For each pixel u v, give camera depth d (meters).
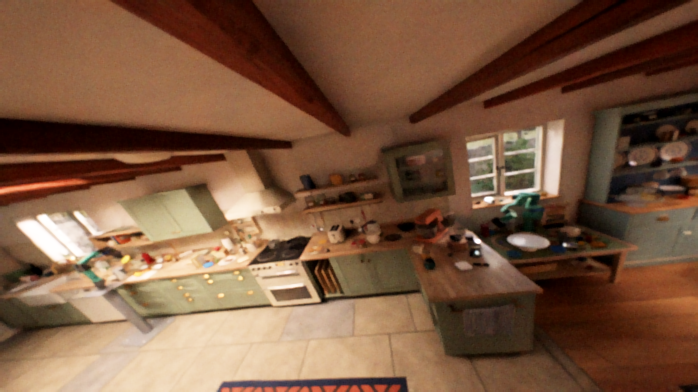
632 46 0.879
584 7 0.430
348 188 2.409
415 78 0.765
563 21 0.475
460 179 2.289
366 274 2.200
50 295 2.596
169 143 0.826
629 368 1.334
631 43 0.862
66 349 2.506
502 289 1.254
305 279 2.249
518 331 1.386
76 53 0.298
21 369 2.325
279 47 0.333
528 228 2.299
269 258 2.274
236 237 2.781
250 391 1.631
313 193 2.462
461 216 2.474
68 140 0.542
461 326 1.397
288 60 0.368
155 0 0.147
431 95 1.163
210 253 2.754
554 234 2.112
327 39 0.389
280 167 2.351
